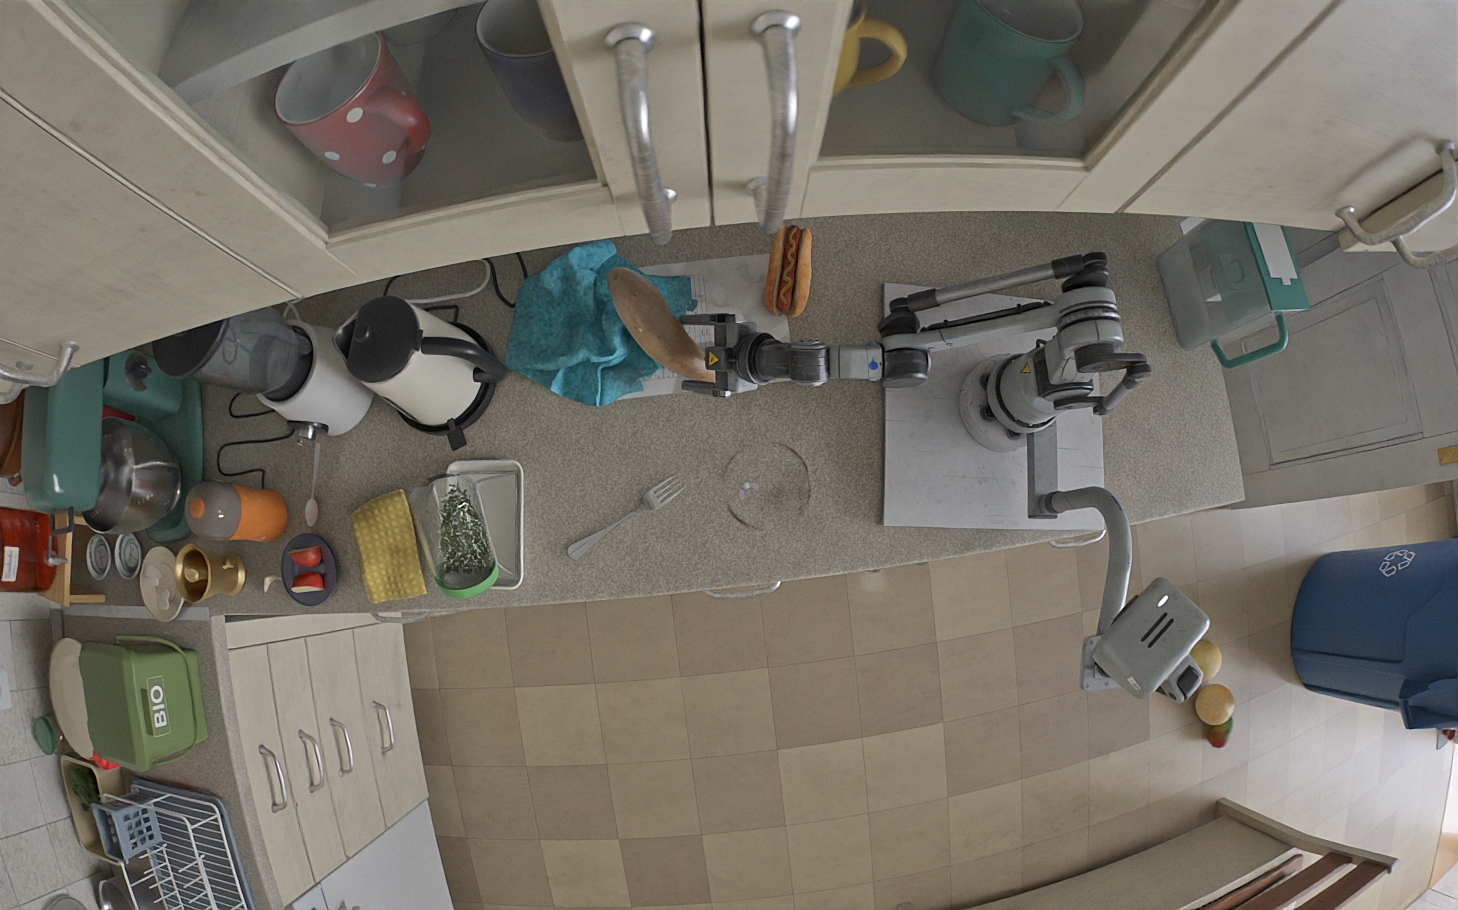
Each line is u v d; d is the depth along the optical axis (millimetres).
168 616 857
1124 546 594
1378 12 151
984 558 1793
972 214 992
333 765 1169
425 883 1405
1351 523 1805
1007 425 832
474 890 1617
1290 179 326
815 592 1778
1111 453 931
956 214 991
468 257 383
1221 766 1672
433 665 1733
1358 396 1186
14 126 133
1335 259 1180
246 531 800
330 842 1066
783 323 958
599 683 1734
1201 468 928
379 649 1498
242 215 271
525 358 923
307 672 1163
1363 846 1570
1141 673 430
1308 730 1679
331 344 823
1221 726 1628
